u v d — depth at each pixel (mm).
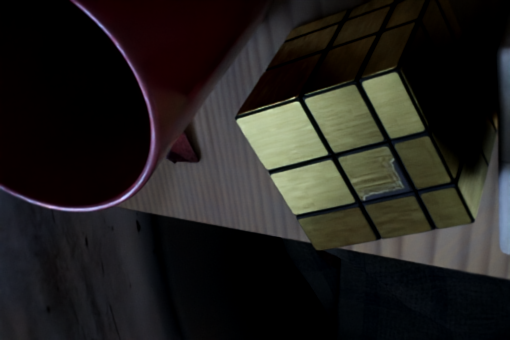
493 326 1102
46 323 849
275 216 363
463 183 252
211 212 375
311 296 1300
